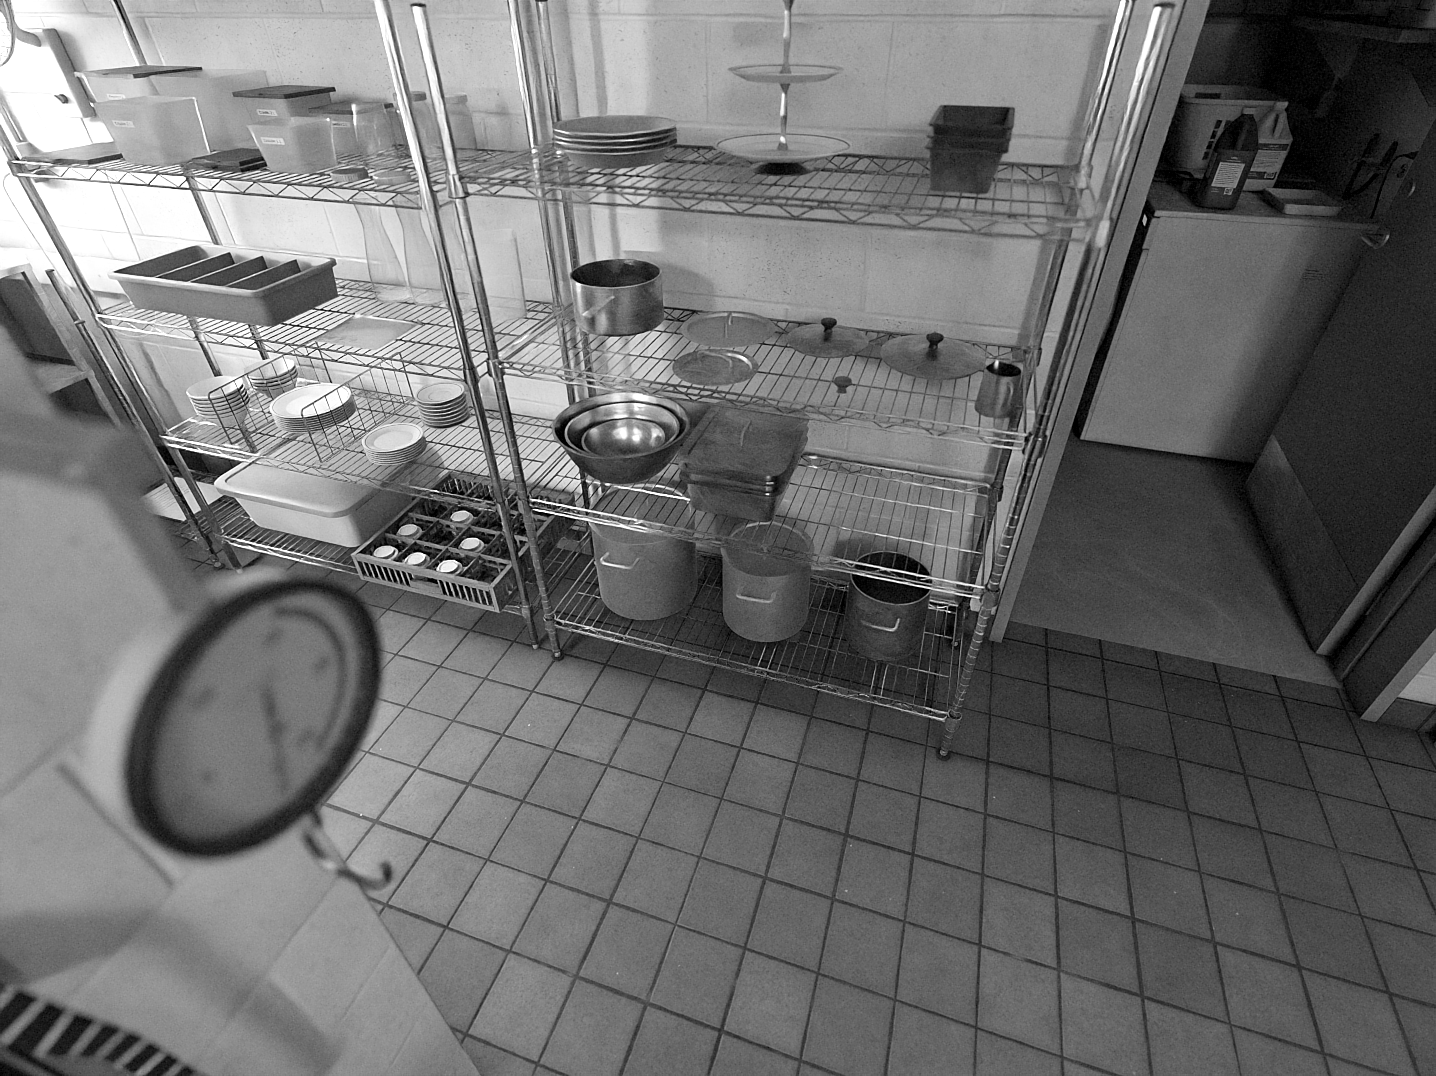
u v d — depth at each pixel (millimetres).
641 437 1995
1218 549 2618
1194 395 2954
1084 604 2392
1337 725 1998
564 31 1633
